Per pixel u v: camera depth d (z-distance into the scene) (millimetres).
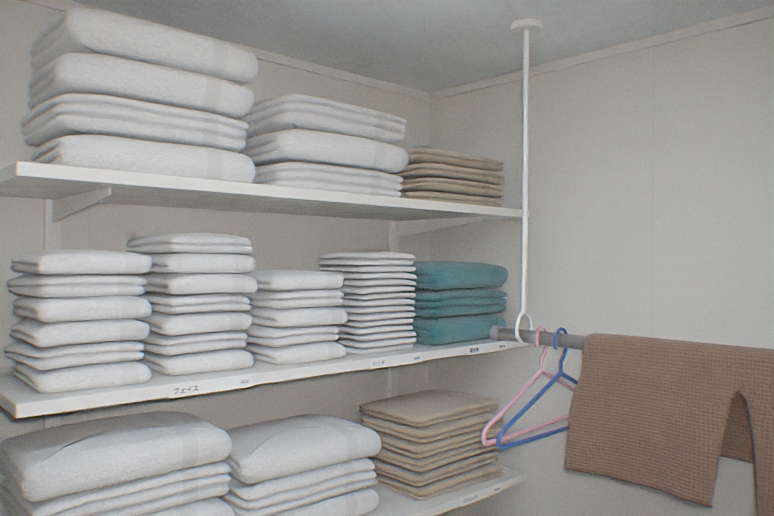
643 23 1345
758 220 1269
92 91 991
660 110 1415
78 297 978
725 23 1306
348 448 1307
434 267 1492
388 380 1828
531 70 1656
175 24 1371
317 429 1331
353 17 1325
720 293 1322
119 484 1019
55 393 939
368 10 1287
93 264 962
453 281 1500
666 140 1405
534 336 1324
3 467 1039
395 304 1400
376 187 1373
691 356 1082
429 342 1489
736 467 1298
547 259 1630
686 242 1373
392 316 1385
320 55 1574
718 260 1325
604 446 1201
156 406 1379
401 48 1518
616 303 1492
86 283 972
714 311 1330
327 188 1277
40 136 1035
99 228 1296
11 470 989
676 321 1389
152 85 1027
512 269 1711
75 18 947
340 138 1286
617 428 1184
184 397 1422
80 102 966
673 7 1259
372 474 1366
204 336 1122
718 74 1325
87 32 956
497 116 1748
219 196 1141
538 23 1329
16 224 1196
